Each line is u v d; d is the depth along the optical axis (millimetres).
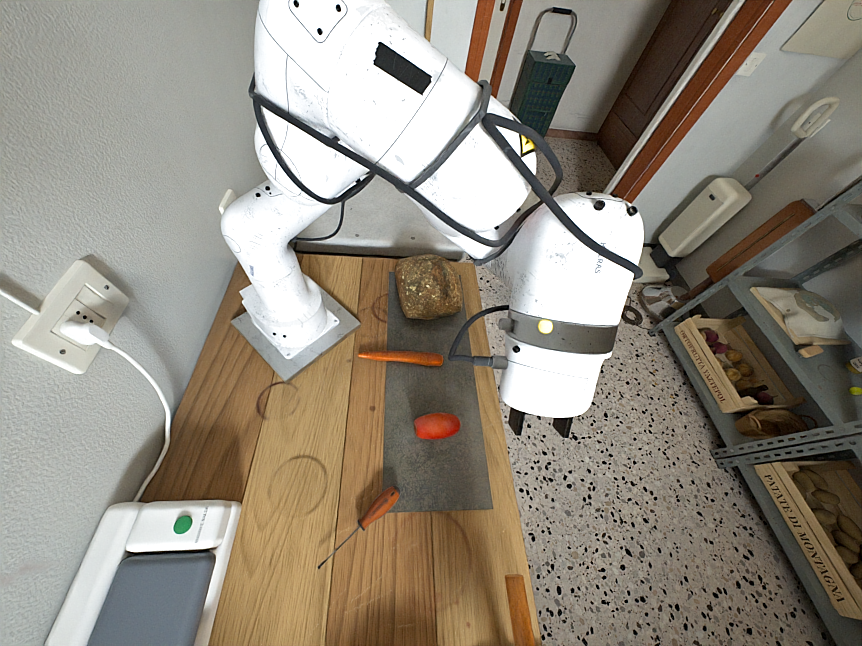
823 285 1395
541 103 2598
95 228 380
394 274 741
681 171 1763
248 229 385
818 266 1401
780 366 1540
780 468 1256
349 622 401
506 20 2463
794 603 1193
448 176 179
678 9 2283
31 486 319
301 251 881
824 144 1405
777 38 1271
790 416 1424
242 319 616
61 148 339
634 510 1316
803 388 1452
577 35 2519
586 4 2366
